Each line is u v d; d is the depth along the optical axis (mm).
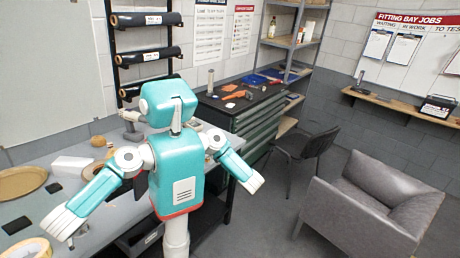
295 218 2436
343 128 3620
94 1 1372
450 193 3029
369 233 1632
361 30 3089
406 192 1932
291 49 2734
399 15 2796
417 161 3129
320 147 2410
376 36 2947
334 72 3461
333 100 3590
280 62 3698
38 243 954
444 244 2393
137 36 1660
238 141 1823
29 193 1195
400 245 1512
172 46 1823
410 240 1468
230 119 2069
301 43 2955
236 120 2118
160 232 1815
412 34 2744
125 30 1577
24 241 960
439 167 3006
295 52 3746
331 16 3266
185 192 866
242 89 2548
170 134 813
